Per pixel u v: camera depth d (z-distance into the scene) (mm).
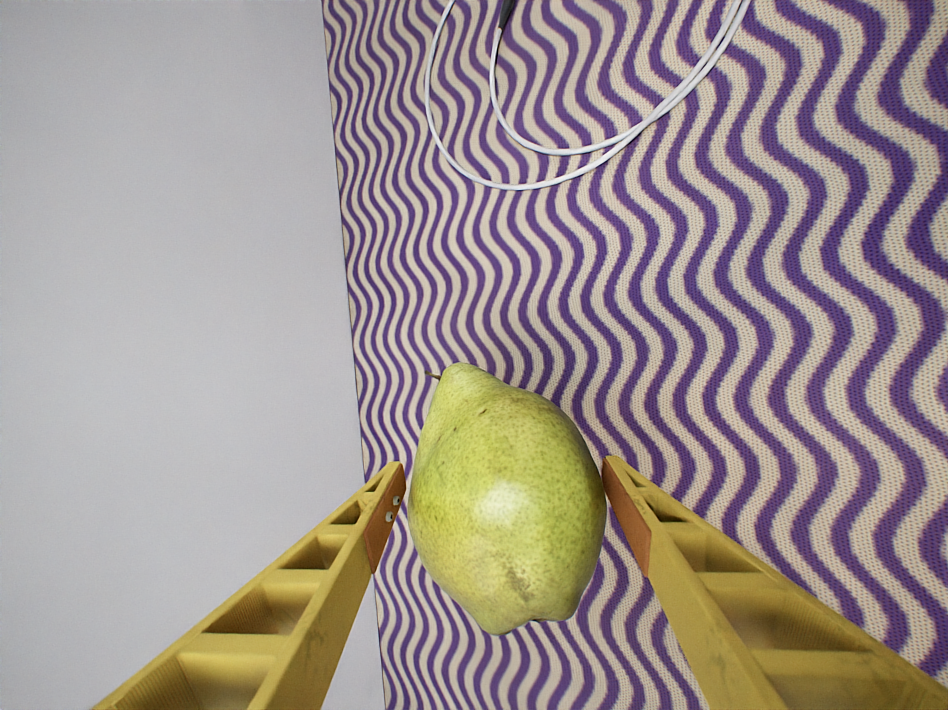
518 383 229
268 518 216
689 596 59
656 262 190
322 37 320
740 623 61
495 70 238
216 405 197
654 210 191
